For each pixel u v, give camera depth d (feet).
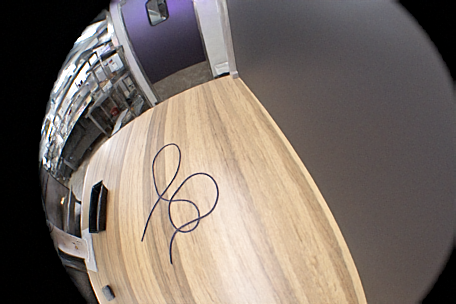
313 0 0.207
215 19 3.183
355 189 0.526
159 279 0.594
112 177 1.060
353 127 0.433
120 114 4.911
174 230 0.801
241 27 0.869
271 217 0.830
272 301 0.548
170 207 0.887
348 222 0.629
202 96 1.562
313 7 0.240
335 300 0.476
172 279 0.611
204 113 1.371
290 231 0.777
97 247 0.585
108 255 0.586
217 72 5.004
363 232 0.504
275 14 0.438
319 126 0.650
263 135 1.156
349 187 0.568
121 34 1.414
